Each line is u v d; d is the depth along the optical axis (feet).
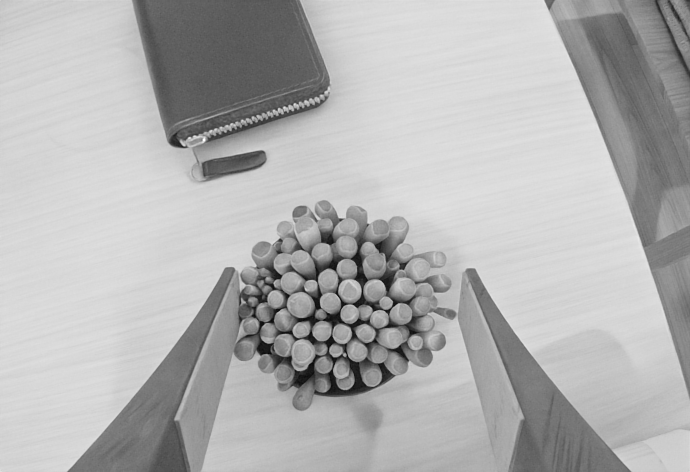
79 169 0.857
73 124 0.870
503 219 0.881
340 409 0.818
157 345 0.818
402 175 0.884
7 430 0.781
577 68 3.740
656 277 3.508
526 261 0.872
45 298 0.819
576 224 0.888
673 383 0.852
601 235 0.887
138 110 0.880
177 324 0.825
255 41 0.831
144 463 0.361
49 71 0.884
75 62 0.890
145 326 0.822
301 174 0.875
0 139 0.859
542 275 0.870
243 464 0.796
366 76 0.911
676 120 2.798
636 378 0.850
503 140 0.905
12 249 0.829
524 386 0.450
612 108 3.702
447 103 0.911
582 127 0.919
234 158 0.864
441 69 0.921
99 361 0.809
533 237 0.879
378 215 0.871
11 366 0.798
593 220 0.891
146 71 0.893
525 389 0.446
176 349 0.485
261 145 0.880
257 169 0.873
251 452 0.800
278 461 0.800
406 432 0.818
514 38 0.942
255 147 0.879
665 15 2.835
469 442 0.820
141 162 0.865
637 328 0.864
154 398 0.423
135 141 0.870
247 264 0.846
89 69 0.888
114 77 0.888
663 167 3.649
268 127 0.886
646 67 3.785
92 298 0.824
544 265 0.873
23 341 0.806
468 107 0.912
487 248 0.872
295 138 0.885
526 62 0.934
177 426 0.412
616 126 3.679
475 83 0.920
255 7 0.842
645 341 0.861
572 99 0.927
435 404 0.827
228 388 0.814
